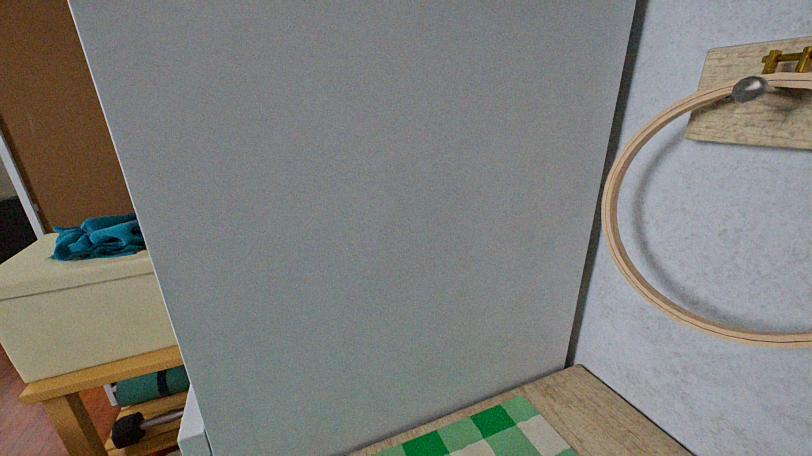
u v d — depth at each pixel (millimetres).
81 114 961
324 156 206
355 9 187
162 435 991
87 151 993
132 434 941
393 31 198
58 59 907
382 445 296
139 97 164
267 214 205
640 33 274
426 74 214
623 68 290
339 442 290
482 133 243
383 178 226
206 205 191
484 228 273
